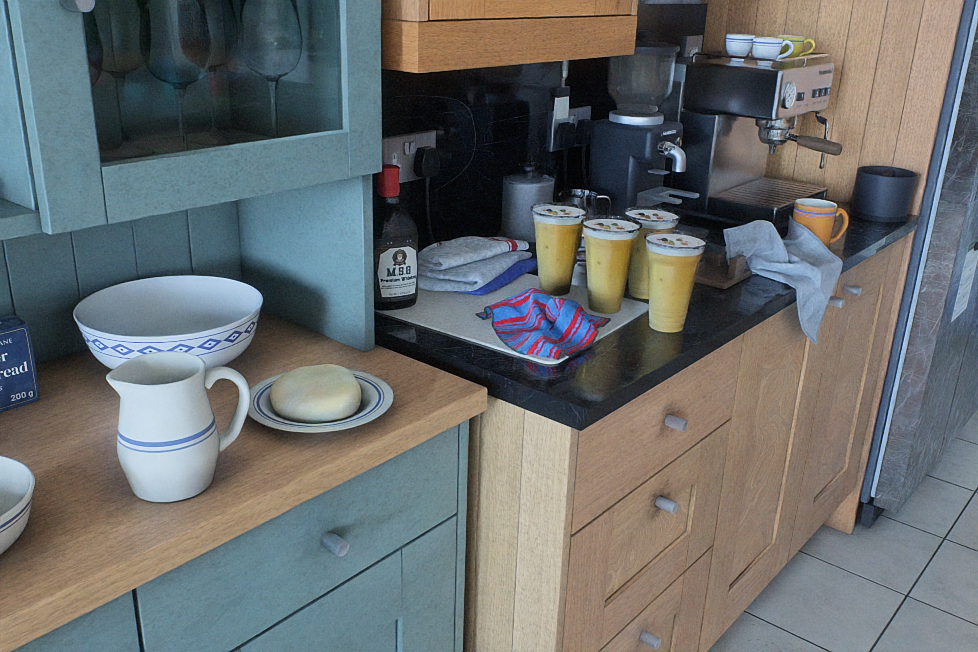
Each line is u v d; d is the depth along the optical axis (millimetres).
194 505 941
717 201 2032
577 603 1344
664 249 1363
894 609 2236
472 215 1873
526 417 1240
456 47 1246
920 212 2232
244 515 949
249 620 1028
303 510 1049
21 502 816
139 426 906
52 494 952
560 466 1224
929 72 2097
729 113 1962
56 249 1228
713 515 1690
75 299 1267
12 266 1189
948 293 2249
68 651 855
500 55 1321
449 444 1234
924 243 2260
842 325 2005
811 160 2326
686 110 2028
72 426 1090
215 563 967
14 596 799
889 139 2191
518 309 1434
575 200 1799
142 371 959
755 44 1935
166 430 908
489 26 1287
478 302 1513
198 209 1381
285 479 994
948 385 2563
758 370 1674
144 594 905
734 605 1931
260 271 1441
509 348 1334
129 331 1287
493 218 1930
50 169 885
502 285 1580
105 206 940
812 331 1754
